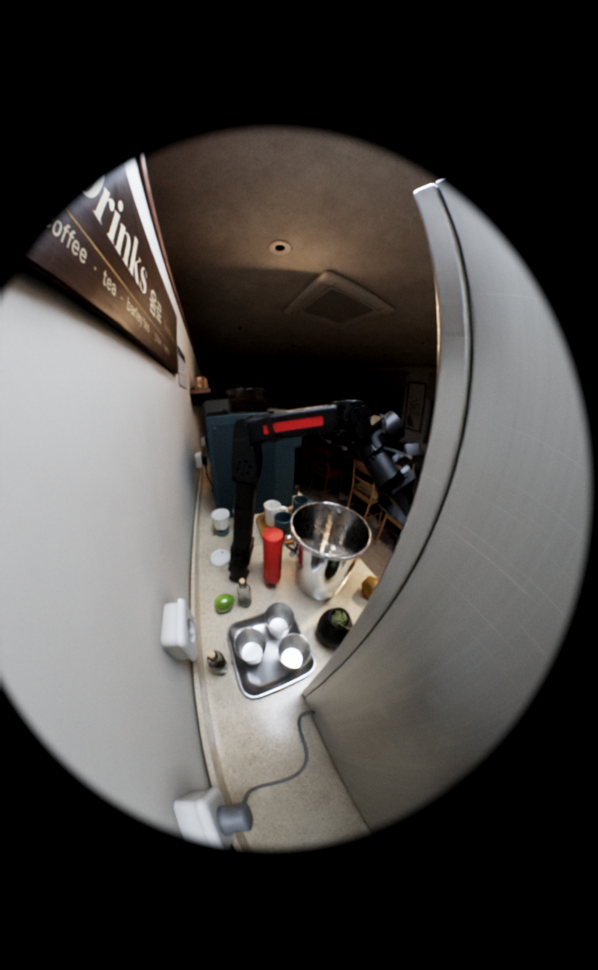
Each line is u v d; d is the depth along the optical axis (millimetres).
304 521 561
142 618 165
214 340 1916
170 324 365
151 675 131
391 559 83
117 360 155
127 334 156
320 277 704
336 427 323
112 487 159
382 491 318
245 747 163
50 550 59
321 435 3359
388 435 312
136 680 102
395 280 545
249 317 1361
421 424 2109
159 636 192
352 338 1681
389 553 1759
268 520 774
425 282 439
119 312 118
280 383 4888
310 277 737
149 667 136
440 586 53
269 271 703
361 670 101
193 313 1130
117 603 126
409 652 63
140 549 211
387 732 57
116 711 55
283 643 327
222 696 254
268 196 206
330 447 2843
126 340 168
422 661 53
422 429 2115
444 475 52
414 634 62
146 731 68
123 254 76
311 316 1255
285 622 407
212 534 742
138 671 113
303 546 401
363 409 291
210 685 271
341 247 440
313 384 4892
